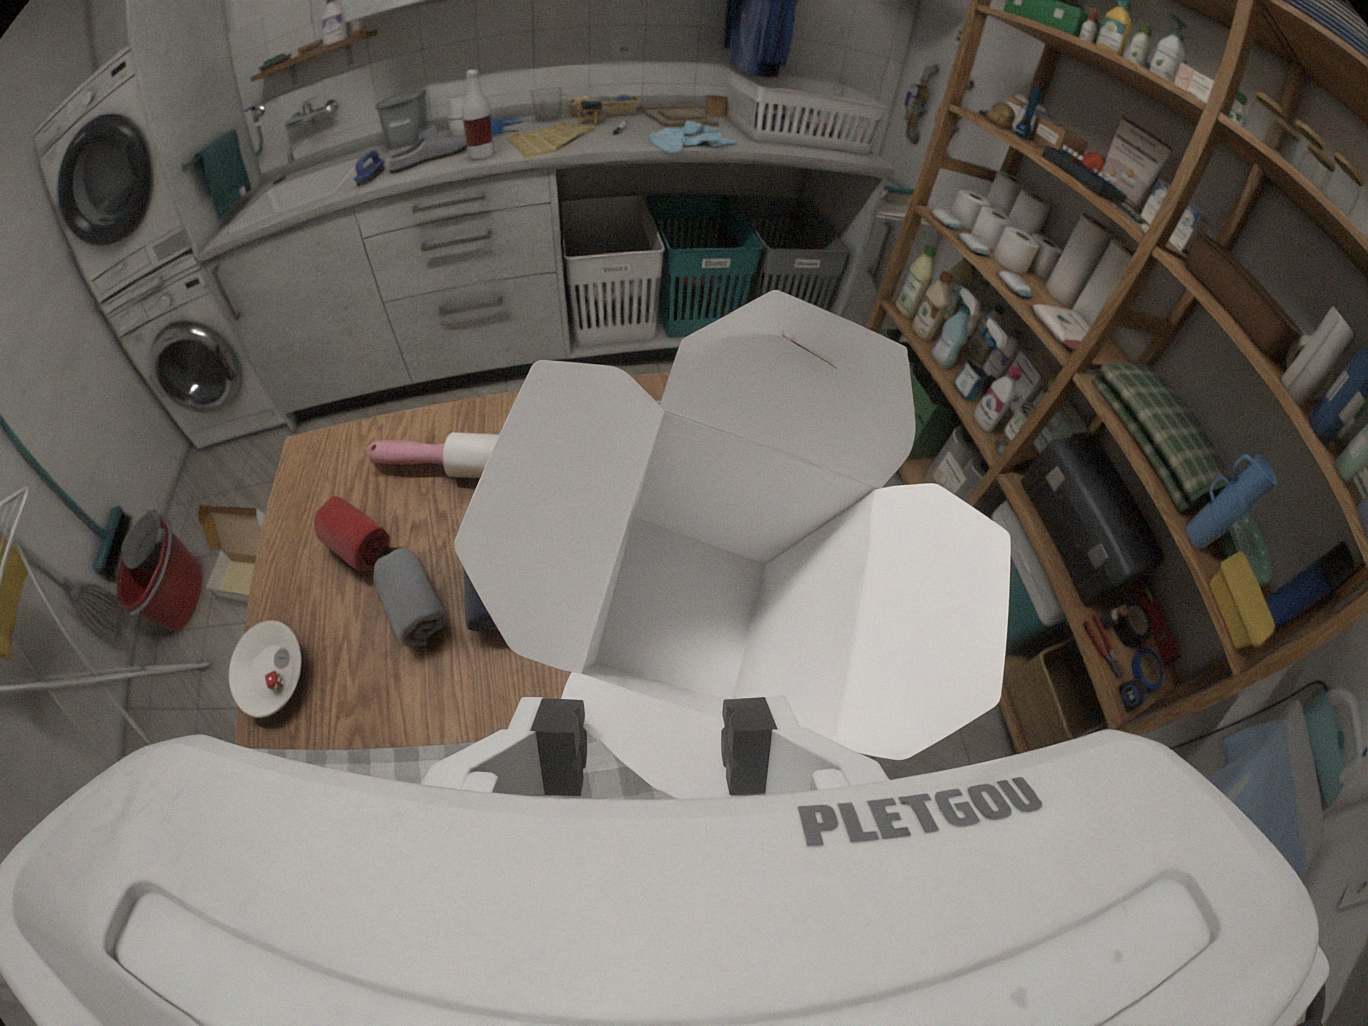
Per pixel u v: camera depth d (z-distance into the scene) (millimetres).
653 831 63
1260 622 537
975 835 57
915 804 65
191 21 448
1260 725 487
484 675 469
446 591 511
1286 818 353
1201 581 655
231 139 913
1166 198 537
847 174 1611
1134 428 809
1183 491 726
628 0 1157
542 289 1583
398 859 51
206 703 1139
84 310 849
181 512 1485
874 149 1833
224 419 1586
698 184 1894
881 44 1379
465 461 550
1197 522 675
